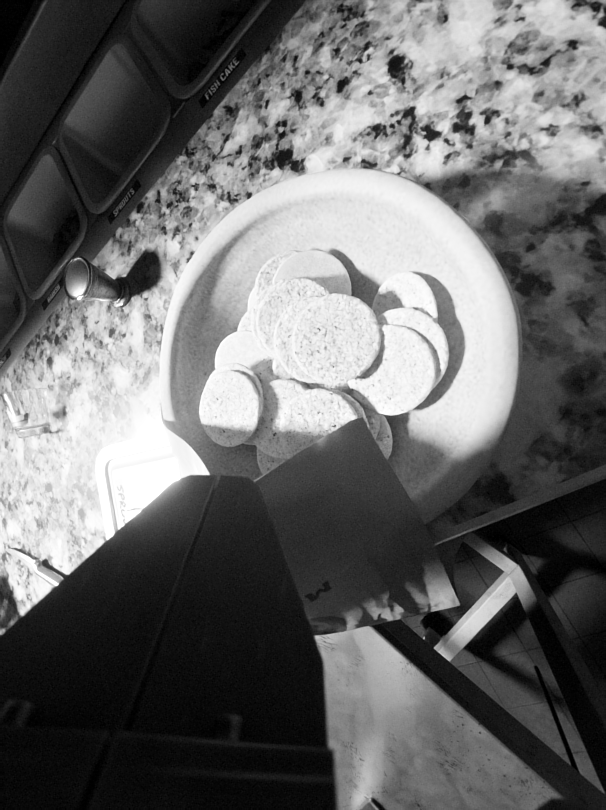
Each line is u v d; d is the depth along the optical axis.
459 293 0.167
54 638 0.064
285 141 0.273
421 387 0.175
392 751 0.317
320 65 0.259
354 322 0.183
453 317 0.174
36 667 0.060
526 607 0.635
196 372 0.251
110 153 0.457
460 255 0.155
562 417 0.196
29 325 0.447
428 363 0.170
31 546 0.449
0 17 0.385
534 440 0.203
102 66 0.376
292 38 0.269
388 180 0.166
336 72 0.253
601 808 0.269
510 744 0.281
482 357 0.159
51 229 0.510
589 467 0.191
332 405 0.194
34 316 0.442
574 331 0.193
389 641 0.319
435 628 0.988
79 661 0.061
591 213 0.188
